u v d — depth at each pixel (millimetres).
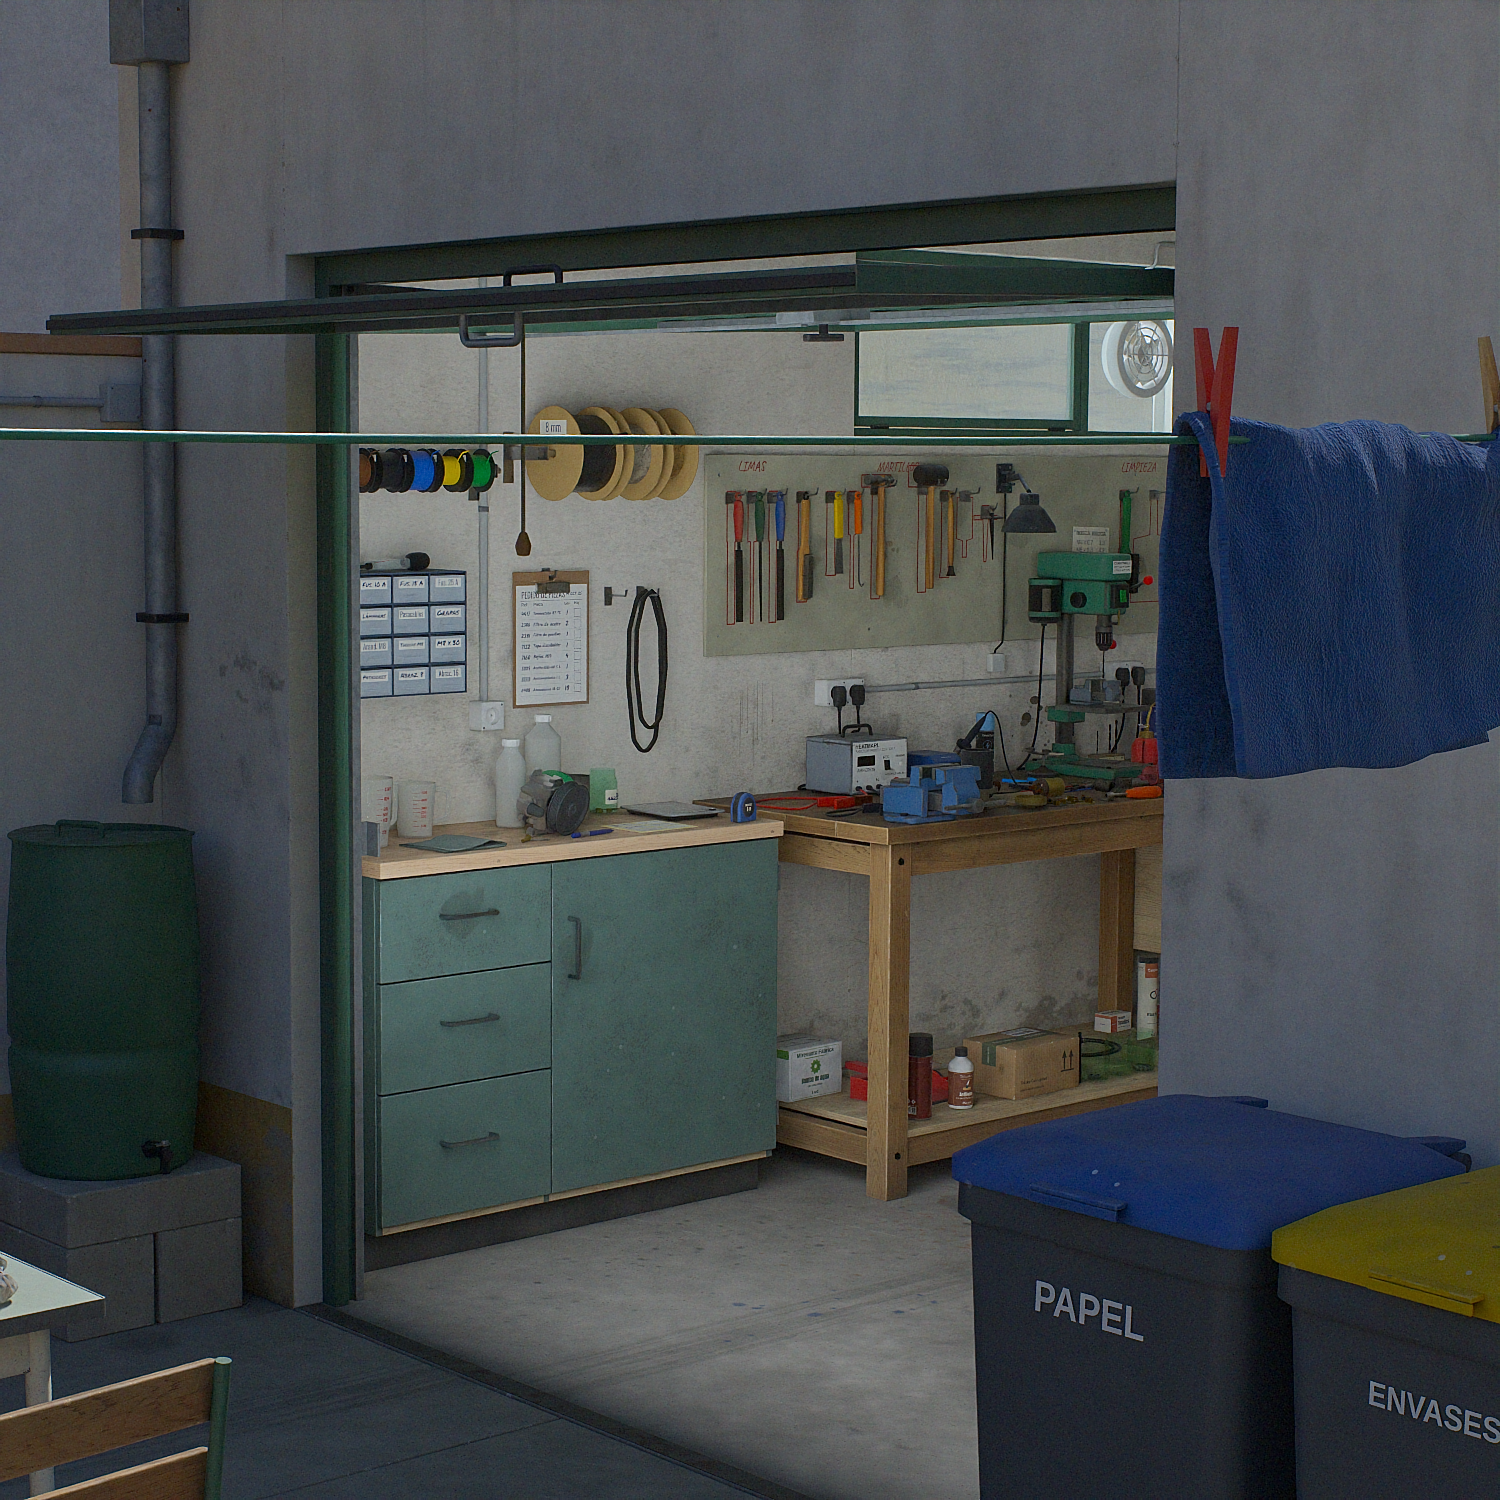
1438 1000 3905
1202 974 4206
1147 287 4234
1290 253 4014
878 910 6944
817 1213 6873
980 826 7041
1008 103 4386
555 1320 6012
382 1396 5522
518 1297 6174
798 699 7570
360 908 6068
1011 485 7945
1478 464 1539
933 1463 5175
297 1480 5069
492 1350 5809
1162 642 1440
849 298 4728
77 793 6218
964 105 4454
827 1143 7145
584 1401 5501
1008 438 1331
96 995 5853
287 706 5962
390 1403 5482
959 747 7754
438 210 5475
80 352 6131
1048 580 7951
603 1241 6617
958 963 8040
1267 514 1449
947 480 7753
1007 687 8084
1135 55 4198
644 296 4167
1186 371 4162
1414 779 3913
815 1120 7209
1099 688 7989
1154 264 8337
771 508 7417
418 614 6566
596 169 5120
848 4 4628
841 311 5249
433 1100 6353
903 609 7753
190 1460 3120
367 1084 6293
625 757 7203
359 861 6058
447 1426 5355
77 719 6205
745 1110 6961
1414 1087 3943
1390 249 3891
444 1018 6355
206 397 6123
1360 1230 3345
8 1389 5549
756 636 7417
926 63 4508
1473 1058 3869
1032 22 4341
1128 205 4315
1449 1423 3241
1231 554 1437
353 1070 6093
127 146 6301
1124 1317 3593
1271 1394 3535
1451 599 1544
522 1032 6500
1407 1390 3283
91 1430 3006
